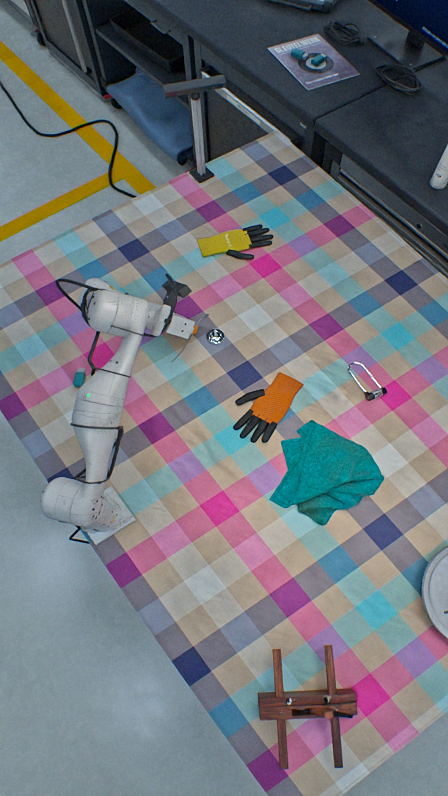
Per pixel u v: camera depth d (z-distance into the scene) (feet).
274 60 6.014
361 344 4.970
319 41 6.132
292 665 3.955
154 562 4.239
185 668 3.948
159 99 9.061
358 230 5.470
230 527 4.343
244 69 6.006
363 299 5.155
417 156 5.439
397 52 6.024
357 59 6.026
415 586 4.166
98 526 3.930
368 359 4.912
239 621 4.073
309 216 5.538
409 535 4.315
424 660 3.963
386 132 5.569
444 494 4.440
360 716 3.822
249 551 4.271
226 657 3.977
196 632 4.044
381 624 4.062
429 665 3.949
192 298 5.160
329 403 4.749
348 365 4.889
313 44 6.110
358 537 4.311
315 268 5.290
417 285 5.217
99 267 5.300
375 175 5.467
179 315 4.752
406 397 4.770
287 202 5.609
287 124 6.139
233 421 4.686
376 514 4.380
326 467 4.430
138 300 3.387
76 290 5.199
